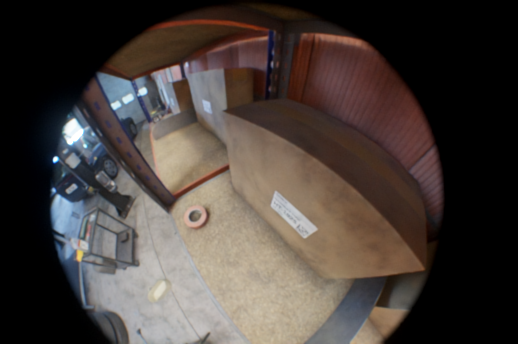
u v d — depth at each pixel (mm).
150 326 854
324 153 114
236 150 225
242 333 179
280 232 277
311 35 125
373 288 143
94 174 1084
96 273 1067
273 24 118
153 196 271
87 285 894
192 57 458
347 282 217
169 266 1348
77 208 1769
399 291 102
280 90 280
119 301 938
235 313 200
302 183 142
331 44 117
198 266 255
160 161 465
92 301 778
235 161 256
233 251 277
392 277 143
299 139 126
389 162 119
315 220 157
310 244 199
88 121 77
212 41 263
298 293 219
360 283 189
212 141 525
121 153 165
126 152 172
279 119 157
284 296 218
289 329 175
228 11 75
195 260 262
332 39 106
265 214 289
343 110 207
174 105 641
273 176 182
